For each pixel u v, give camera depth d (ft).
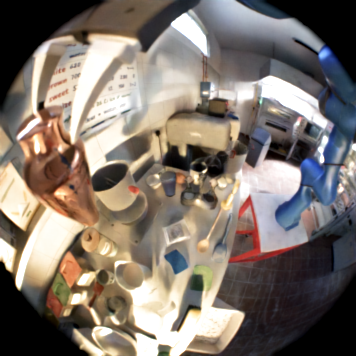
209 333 0.768
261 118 6.894
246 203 2.285
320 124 4.277
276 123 6.311
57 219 0.851
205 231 1.669
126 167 1.377
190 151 3.530
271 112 6.113
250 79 6.797
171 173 2.006
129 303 0.811
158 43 1.218
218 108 3.162
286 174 6.819
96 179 1.216
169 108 2.801
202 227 1.720
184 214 1.899
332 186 0.541
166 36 1.197
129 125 1.810
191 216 1.868
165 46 1.423
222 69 7.216
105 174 1.362
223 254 1.353
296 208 1.199
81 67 0.487
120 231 1.622
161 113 2.567
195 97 4.209
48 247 0.607
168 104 2.683
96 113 1.082
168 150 3.560
